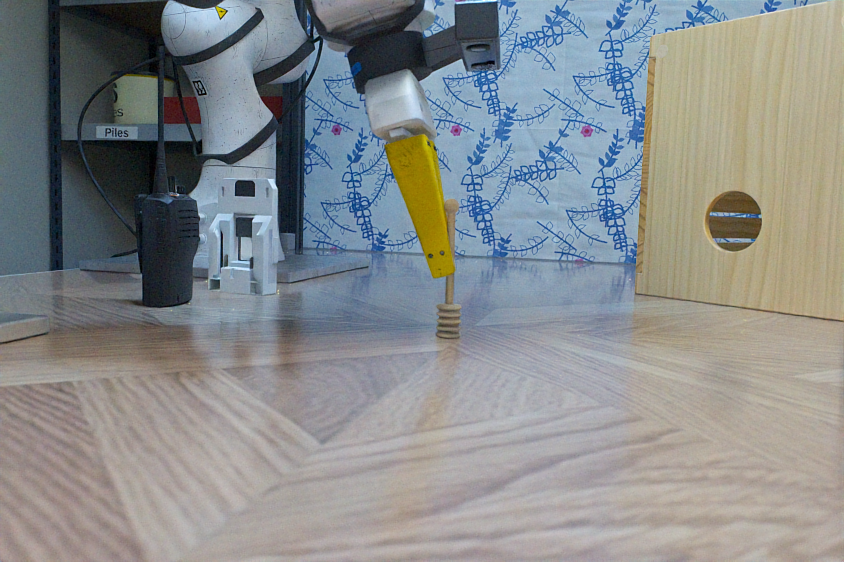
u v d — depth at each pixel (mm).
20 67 1945
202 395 385
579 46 1502
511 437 331
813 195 771
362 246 1661
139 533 224
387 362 483
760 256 819
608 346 568
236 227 838
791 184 789
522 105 1542
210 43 1004
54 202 2037
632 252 1510
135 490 257
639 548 225
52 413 344
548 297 883
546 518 245
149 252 689
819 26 760
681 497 267
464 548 221
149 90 2031
